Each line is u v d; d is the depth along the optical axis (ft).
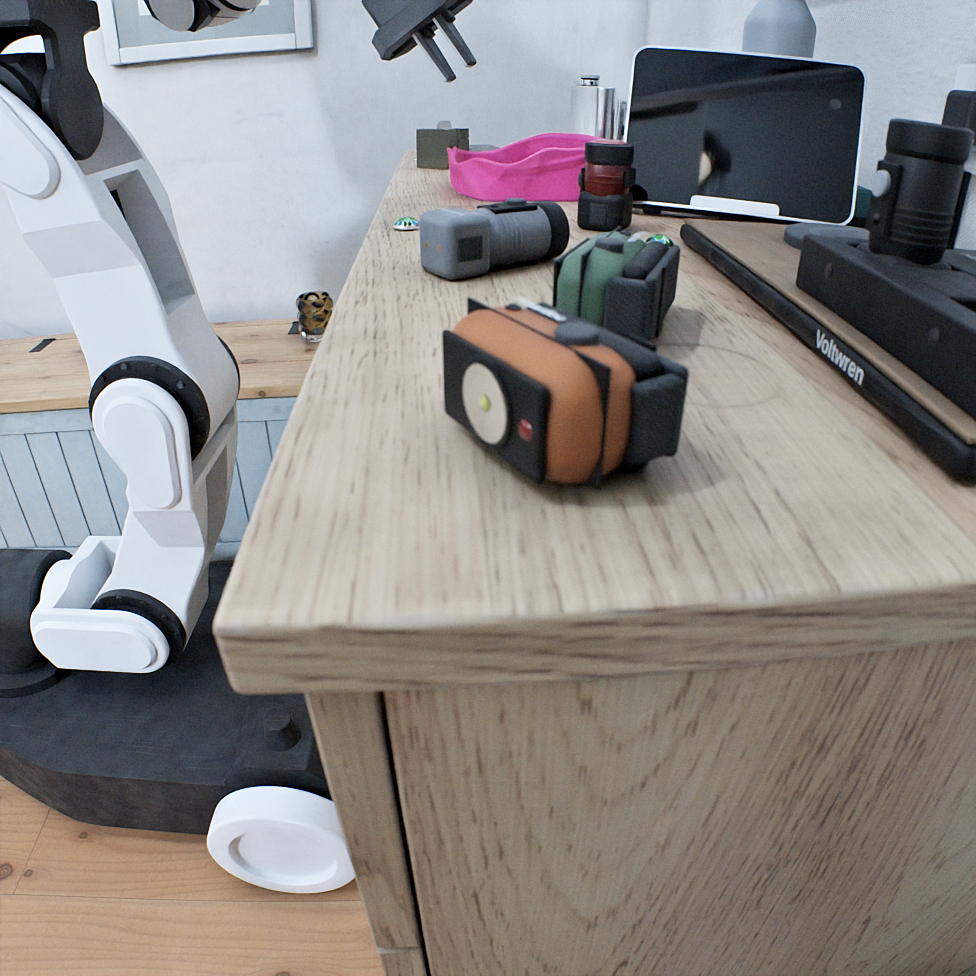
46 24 1.770
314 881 2.810
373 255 1.279
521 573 0.494
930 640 0.519
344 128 4.408
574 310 0.848
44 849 2.924
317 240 4.796
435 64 2.198
